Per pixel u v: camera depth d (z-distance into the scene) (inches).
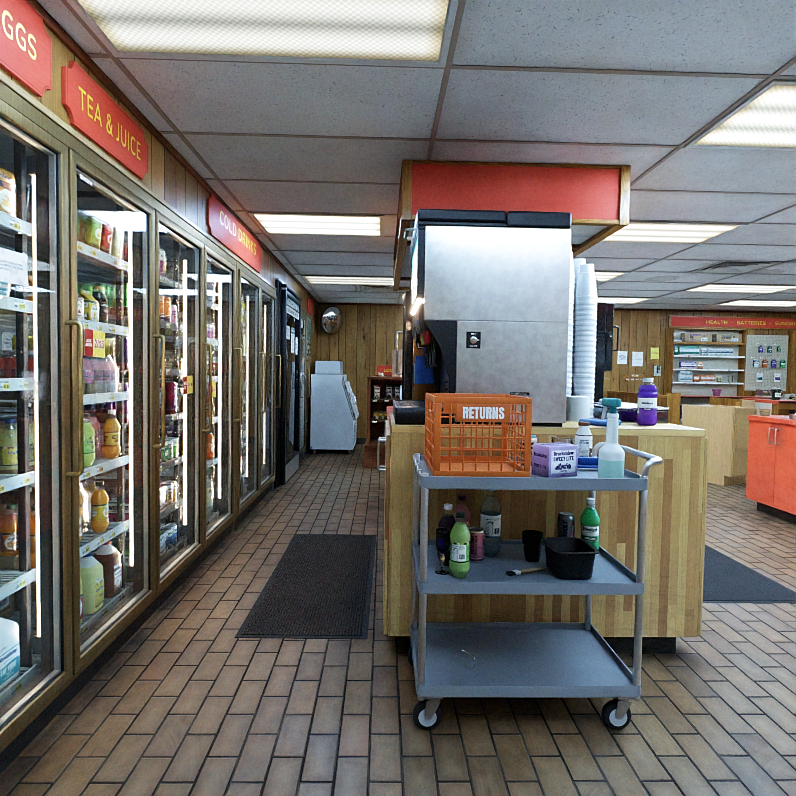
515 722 71.69
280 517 169.77
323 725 70.45
